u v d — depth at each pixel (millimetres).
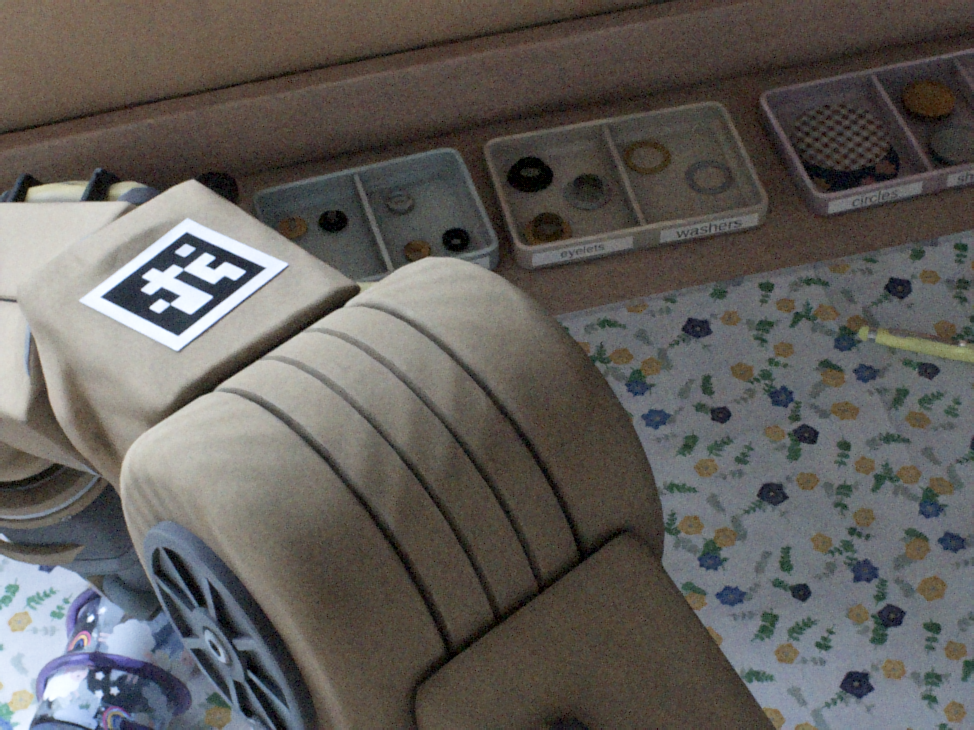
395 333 352
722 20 1084
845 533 915
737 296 1010
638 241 1026
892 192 1043
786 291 1012
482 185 1067
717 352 987
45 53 1004
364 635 327
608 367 982
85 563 654
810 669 869
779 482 935
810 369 979
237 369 369
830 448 947
